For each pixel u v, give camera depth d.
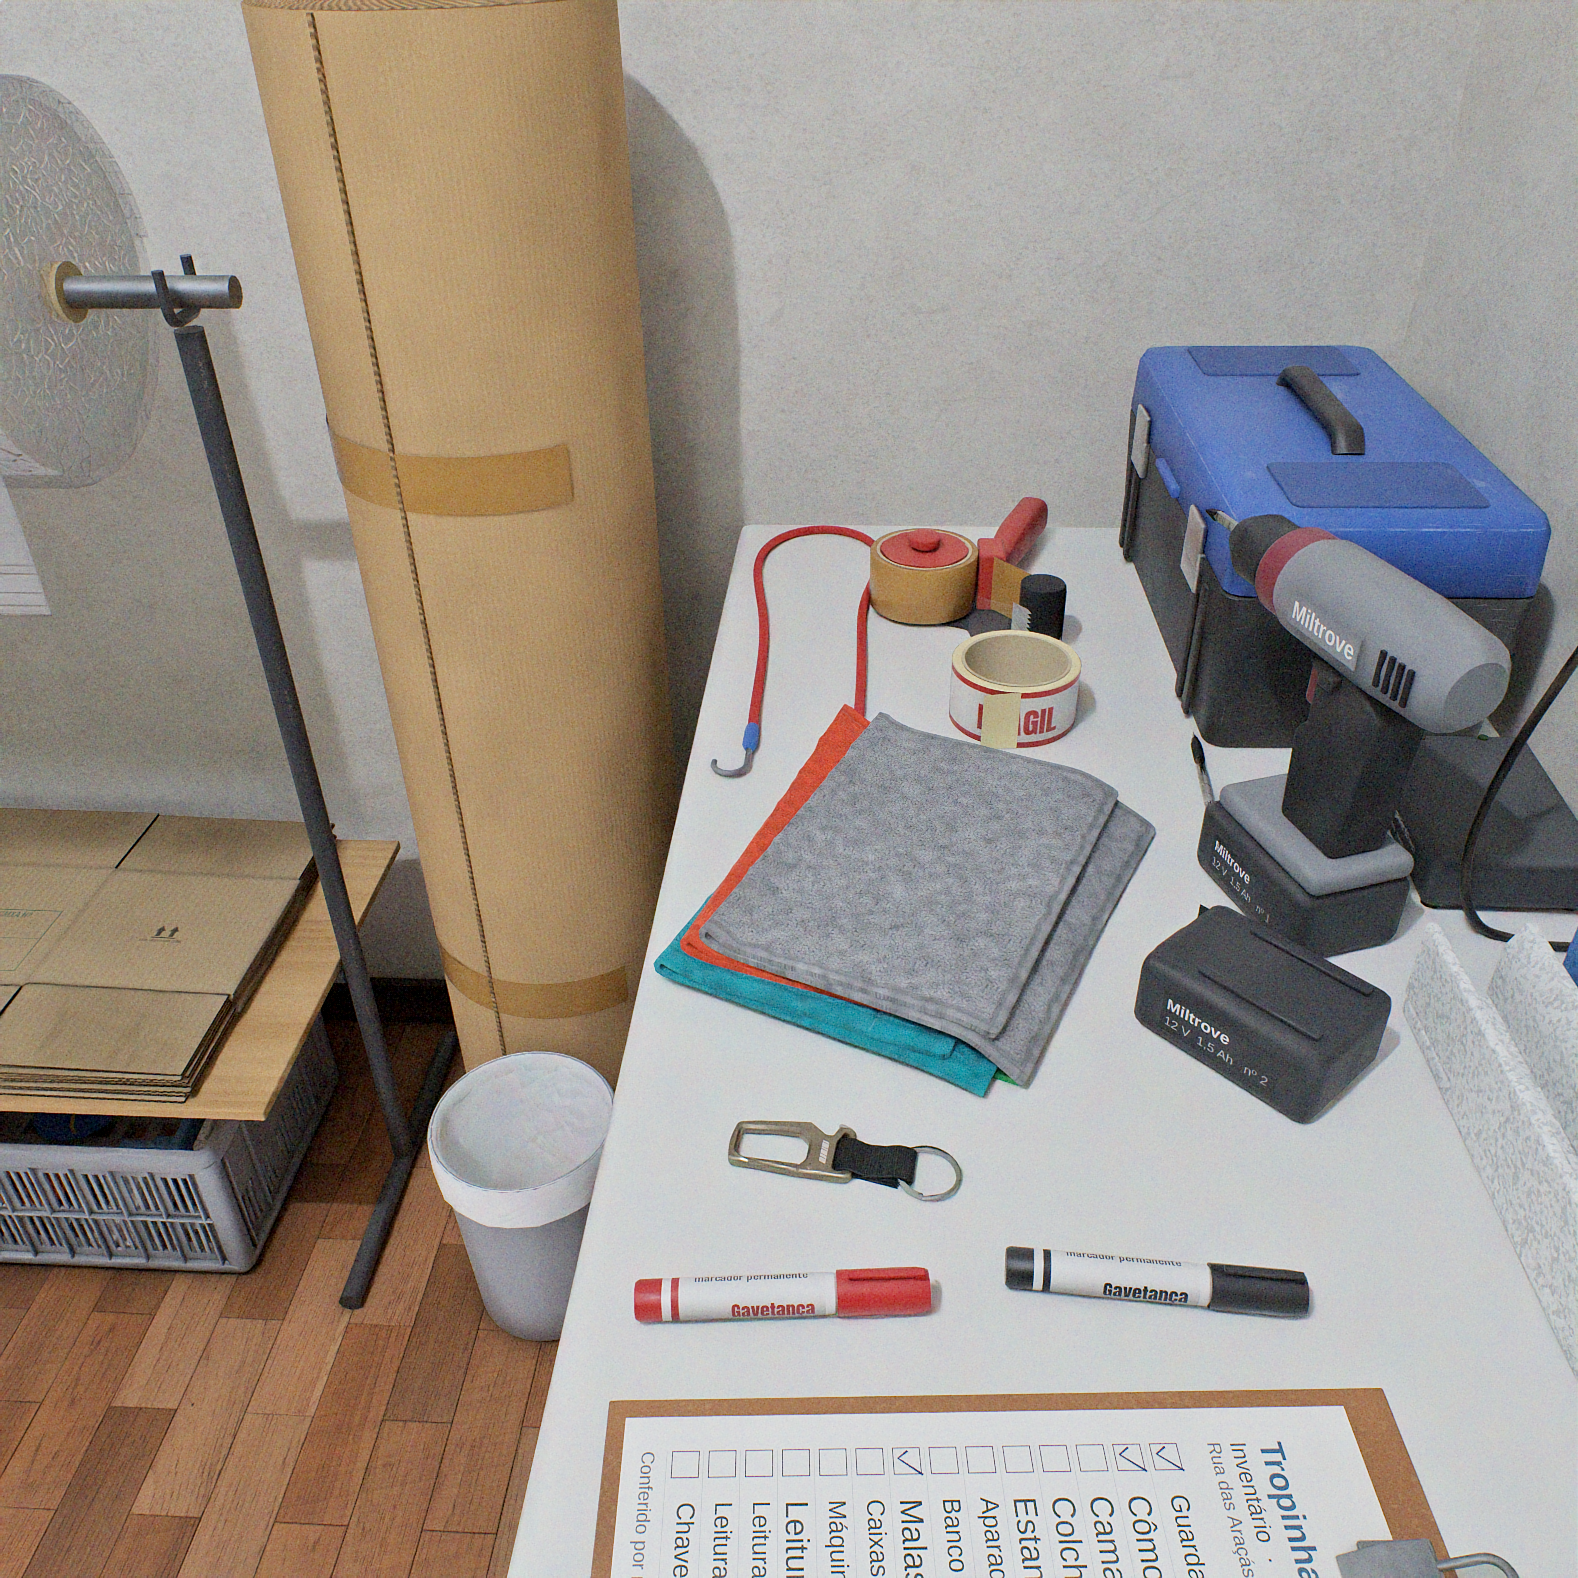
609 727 1.236
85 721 1.592
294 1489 1.297
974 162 1.193
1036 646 1.029
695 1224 0.646
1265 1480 0.535
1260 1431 0.552
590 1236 0.644
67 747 1.615
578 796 1.254
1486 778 0.868
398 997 1.794
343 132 0.934
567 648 1.170
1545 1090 0.683
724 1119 0.700
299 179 0.978
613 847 1.306
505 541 1.099
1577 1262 0.570
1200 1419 0.556
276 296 1.298
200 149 1.227
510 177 0.958
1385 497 0.899
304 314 1.306
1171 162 1.184
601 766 1.251
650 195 1.225
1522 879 0.804
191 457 1.396
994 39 1.139
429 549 1.106
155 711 1.578
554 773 1.231
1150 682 1.064
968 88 1.161
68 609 1.507
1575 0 0.958
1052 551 1.270
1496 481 0.924
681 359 1.308
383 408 1.043
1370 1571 0.500
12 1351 1.423
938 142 1.186
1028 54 1.144
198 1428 1.349
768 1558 0.514
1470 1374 0.576
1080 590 1.201
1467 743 0.903
